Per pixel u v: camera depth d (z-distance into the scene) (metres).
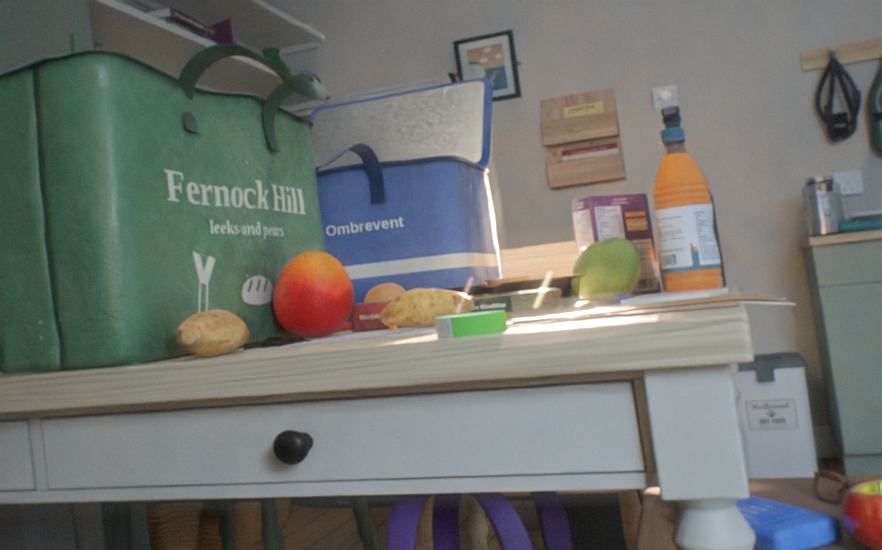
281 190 1.082
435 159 1.280
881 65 2.841
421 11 3.431
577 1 3.224
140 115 0.846
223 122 0.978
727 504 0.642
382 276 1.306
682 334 0.623
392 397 0.739
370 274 1.312
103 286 0.793
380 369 0.701
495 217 3.325
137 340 0.801
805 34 2.962
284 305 0.977
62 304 0.814
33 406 0.820
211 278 0.906
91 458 0.843
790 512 0.917
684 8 3.096
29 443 0.871
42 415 0.866
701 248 1.175
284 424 0.773
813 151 2.951
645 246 1.399
